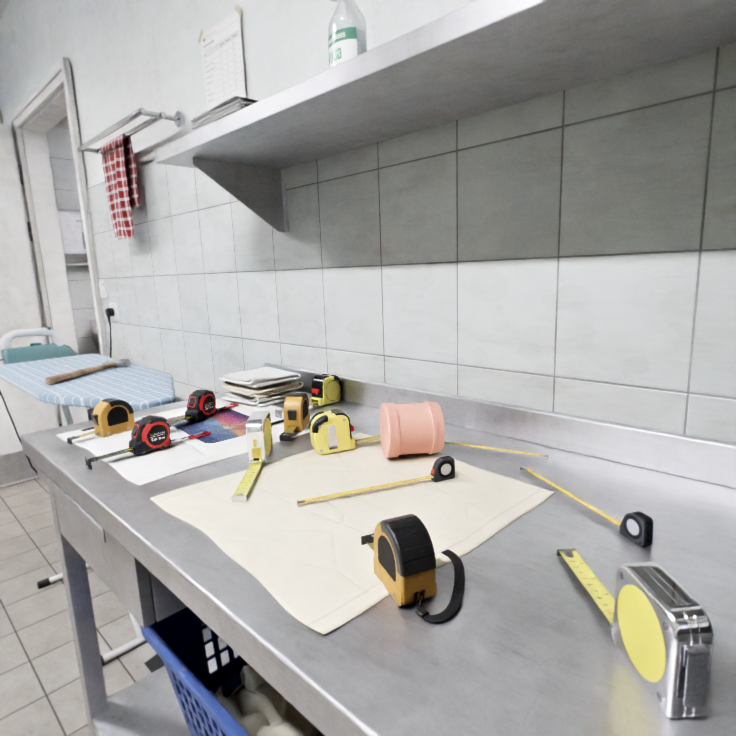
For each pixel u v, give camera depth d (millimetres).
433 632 438
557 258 833
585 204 788
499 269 910
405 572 458
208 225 1596
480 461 821
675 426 749
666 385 749
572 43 614
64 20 2179
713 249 682
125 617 1823
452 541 582
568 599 475
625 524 576
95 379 1627
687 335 720
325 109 829
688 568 516
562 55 649
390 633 439
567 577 509
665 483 716
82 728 1376
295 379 1262
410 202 1026
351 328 1209
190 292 1753
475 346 972
